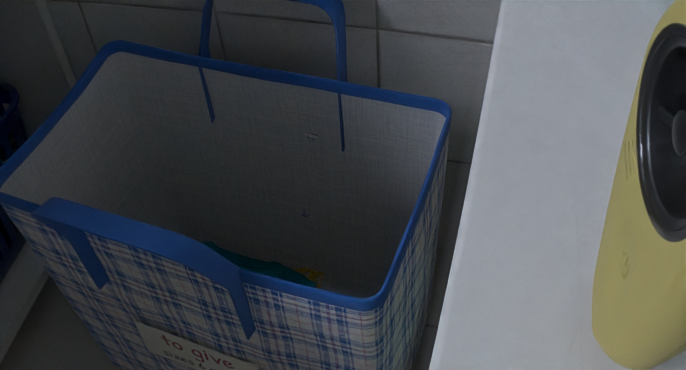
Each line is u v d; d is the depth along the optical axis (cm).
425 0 75.7
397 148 79.4
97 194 87.5
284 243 101.8
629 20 27.9
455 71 82.0
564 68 26.0
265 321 65.2
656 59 13.7
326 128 81.4
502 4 29.1
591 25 27.7
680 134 12.7
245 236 104.3
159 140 93.7
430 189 68.2
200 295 66.4
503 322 19.2
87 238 66.3
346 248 97.6
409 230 62.3
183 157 95.0
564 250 20.6
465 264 20.5
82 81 79.0
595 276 18.2
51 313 103.9
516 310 19.4
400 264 61.2
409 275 67.0
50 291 106.6
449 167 94.4
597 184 22.2
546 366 18.2
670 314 13.3
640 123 14.7
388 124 77.1
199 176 97.2
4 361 98.5
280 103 80.6
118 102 86.9
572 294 19.6
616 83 25.4
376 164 82.8
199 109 86.7
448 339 19.0
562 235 21.0
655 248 13.7
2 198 67.1
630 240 15.5
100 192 88.0
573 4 28.7
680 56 13.3
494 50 27.1
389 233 91.2
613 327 16.4
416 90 85.8
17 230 99.3
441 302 102.2
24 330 102.0
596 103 24.7
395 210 87.5
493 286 20.0
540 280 20.0
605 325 17.1
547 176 22.6
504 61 26.4
